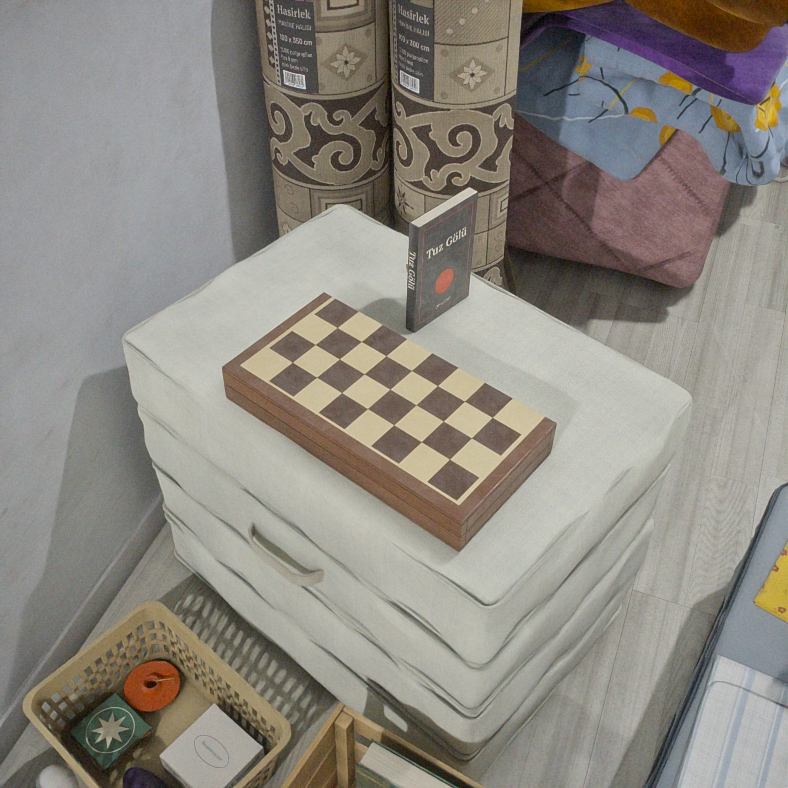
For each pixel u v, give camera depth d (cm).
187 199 165.4
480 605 113.6
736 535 189.5
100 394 155.9
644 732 161.1
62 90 126.6
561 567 123.3
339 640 146.8
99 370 153.6
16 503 142.1
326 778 145.4
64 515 155.5
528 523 121.1
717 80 180.7
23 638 153.9
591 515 123.8
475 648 119.3
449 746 143.0
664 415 133.8
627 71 189.7
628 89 194.2
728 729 129.6
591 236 235.1
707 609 177.7
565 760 157.5
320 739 135.0
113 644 159.4
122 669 163.5
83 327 146.1
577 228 234.7
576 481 125.2
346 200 179.0
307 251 158.4
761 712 131.4
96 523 166.0
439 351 142.0
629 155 208.3
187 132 159.4
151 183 153.2
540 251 242.3
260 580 157.0
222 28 160.9
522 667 139.2
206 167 168.6
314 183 176.3
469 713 131.9
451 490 115.9
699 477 199.6
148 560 183.2
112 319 153.2
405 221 184.3
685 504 194.6
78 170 134.5
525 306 150.0
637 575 182.6
